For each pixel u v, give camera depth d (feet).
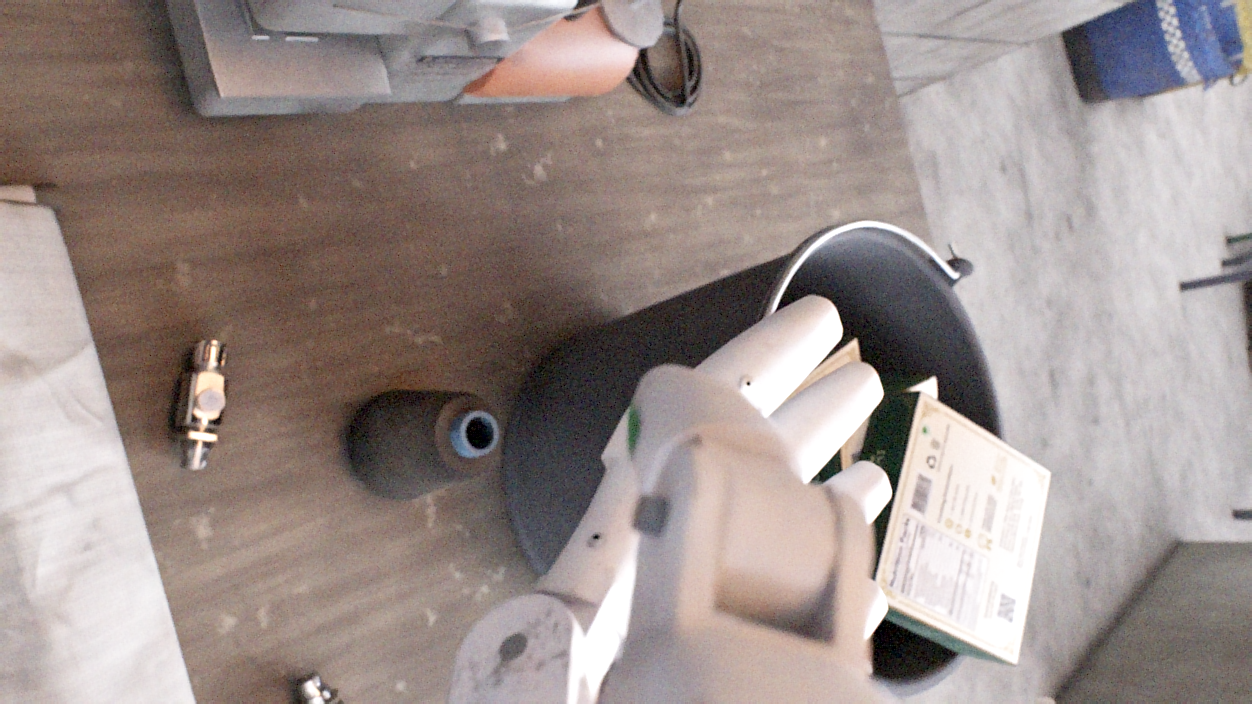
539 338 2.324
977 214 8.744
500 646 0.345
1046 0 5.343
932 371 2.165
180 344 1.739
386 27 1.681
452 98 2.236
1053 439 9.154
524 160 2.376
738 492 0.200
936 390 2.176
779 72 3.217
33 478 1.343
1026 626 8.197
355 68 1.838
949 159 8.520
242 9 1.696
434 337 2.117
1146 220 12.128
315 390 1.906
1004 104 9.557
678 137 2.800
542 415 2.084
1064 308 9.828
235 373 1.800
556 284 2.388
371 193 2.062
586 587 0.365
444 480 1.761
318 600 1.845
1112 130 11.742
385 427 1.810
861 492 0.537
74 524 1.393
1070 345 9.790
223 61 1.657
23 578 1.313
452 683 0.339
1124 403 10.610
